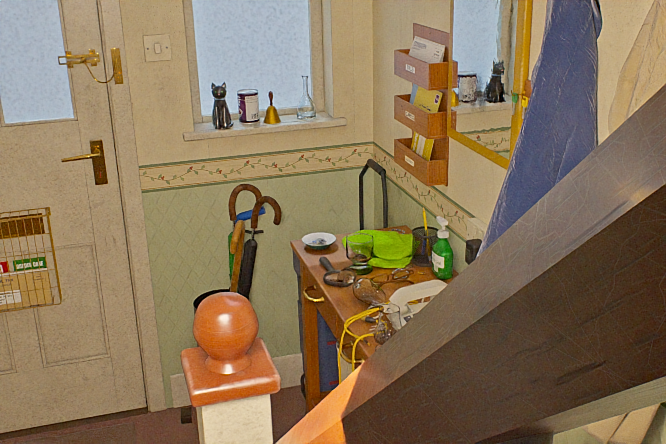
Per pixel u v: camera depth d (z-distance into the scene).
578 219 0.159
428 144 2.432
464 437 0.226
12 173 2.652
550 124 1.605
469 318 0.209
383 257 2.377
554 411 0.175
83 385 2.977
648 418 1.426
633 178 0.140
